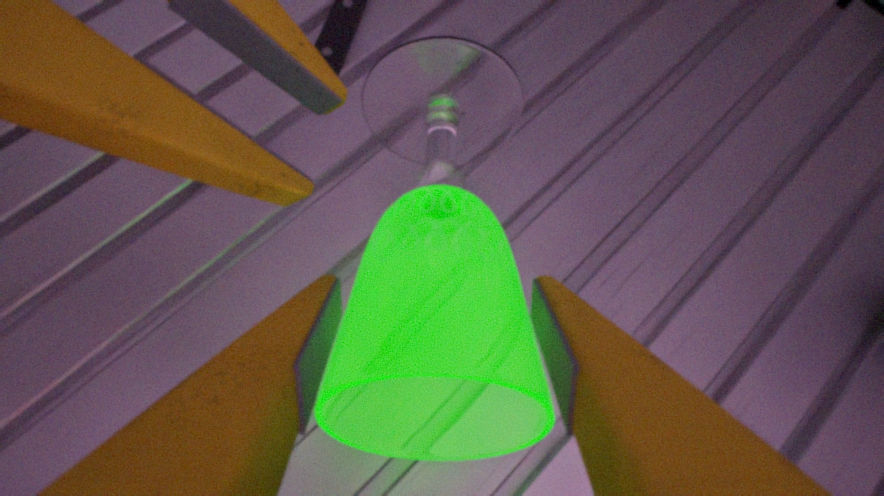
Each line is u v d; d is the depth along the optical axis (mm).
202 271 302
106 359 292
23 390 272
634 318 313
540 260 320
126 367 280
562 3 405
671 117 363
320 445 276
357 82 351
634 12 393
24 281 290
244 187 153
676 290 334
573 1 390
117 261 298
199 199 315
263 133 337
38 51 114
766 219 343
